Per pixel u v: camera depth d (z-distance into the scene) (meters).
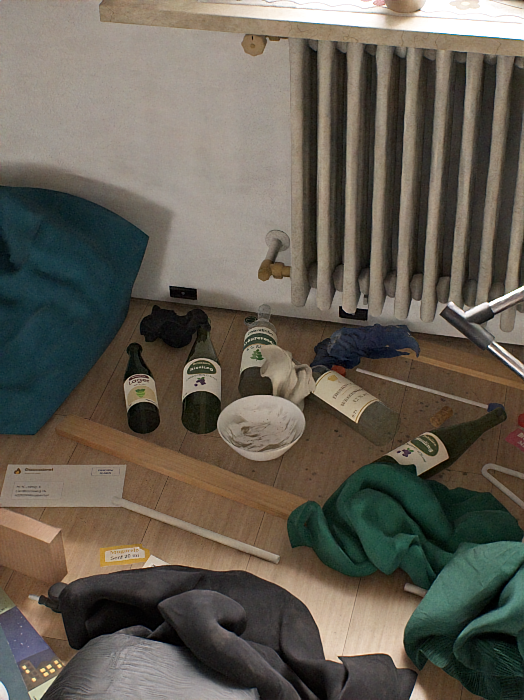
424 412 2.664
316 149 2.605
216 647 2.041
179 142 2.716
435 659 2.128
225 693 2.023
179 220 2.830
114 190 2.822
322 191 2.498
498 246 2.692
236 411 2.617
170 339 2.828
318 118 2.417
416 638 2.163
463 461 2.553
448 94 2.394
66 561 2.377
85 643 2.208
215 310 2.938
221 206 2.785
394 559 2.272
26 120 2.768
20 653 2.215
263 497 2.467
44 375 2.588
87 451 2.597
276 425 2.626
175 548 2.396
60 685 2.035
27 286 2.615
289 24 2.196
